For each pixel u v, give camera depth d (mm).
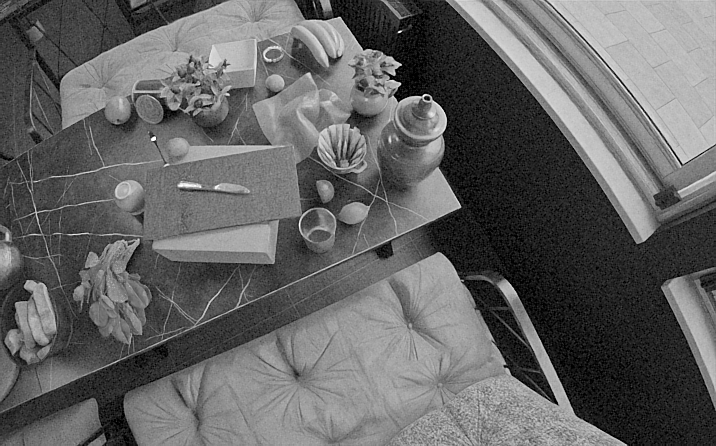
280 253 832
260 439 933
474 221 1628
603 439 622
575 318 1244
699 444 805
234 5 1363
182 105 927
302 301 1533
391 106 968
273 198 743
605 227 926
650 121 736
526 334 929
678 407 868
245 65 974
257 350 1008
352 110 955
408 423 977
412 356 1051
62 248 788
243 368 979
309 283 1557
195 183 735
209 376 971
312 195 877
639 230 785
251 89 955
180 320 770
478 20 938
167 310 773
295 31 930
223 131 911
